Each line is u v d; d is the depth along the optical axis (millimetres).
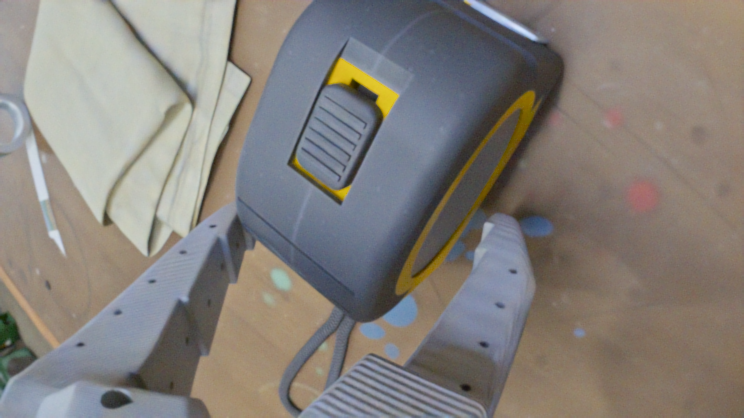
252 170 96
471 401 60
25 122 261
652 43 111
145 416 54
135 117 179
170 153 190
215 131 181
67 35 189
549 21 122
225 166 189
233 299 207
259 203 98
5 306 2961
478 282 94
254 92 174
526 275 96
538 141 133
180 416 55
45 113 211
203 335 97
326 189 90
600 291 134
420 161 78
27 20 244
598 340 138
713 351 121
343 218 88
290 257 103
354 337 181
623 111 119
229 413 234
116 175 192
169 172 197
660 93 113
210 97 178
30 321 2726
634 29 112
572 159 129
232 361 220
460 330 84
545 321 145
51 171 263
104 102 191
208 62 174
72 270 279
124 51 170
